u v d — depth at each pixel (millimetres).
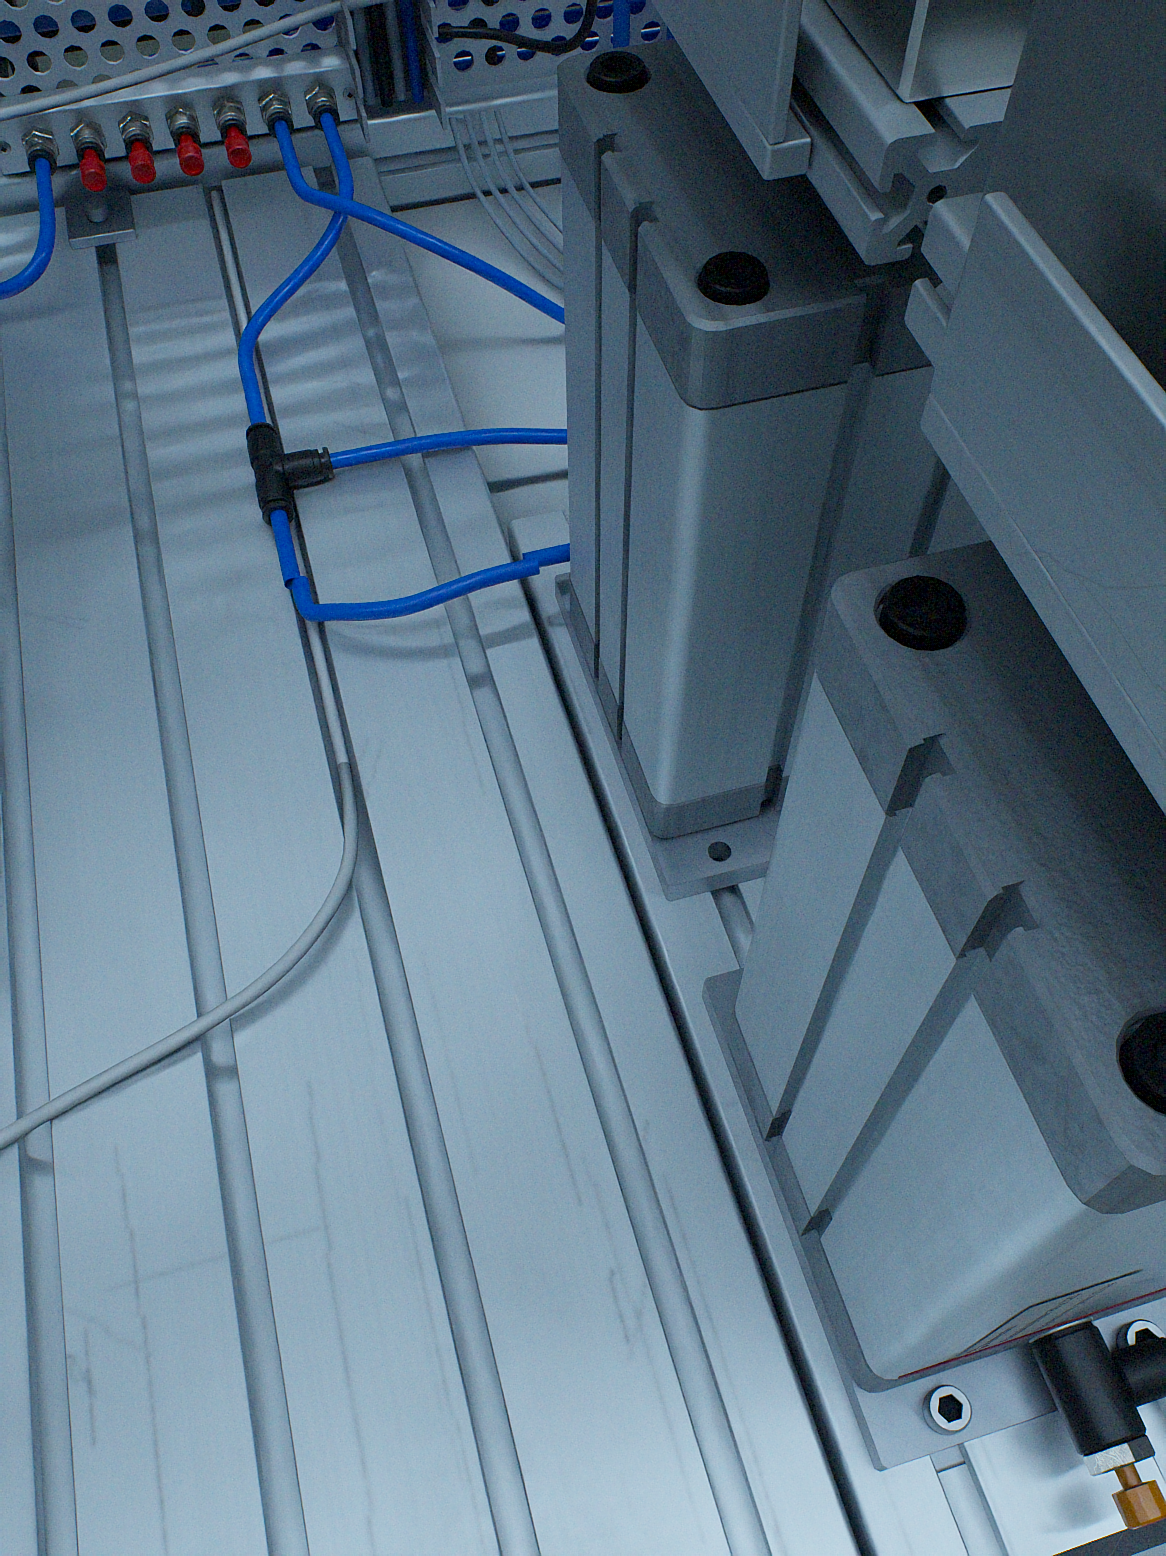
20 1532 288
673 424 251
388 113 579
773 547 278
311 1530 288
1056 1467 295
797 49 197
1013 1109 172
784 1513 290
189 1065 348
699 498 259
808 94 208
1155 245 134
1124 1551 286
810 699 212
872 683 183
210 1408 302
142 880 379
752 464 255
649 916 373
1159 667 132
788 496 266
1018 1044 165
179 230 553
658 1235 335
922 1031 204
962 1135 192
